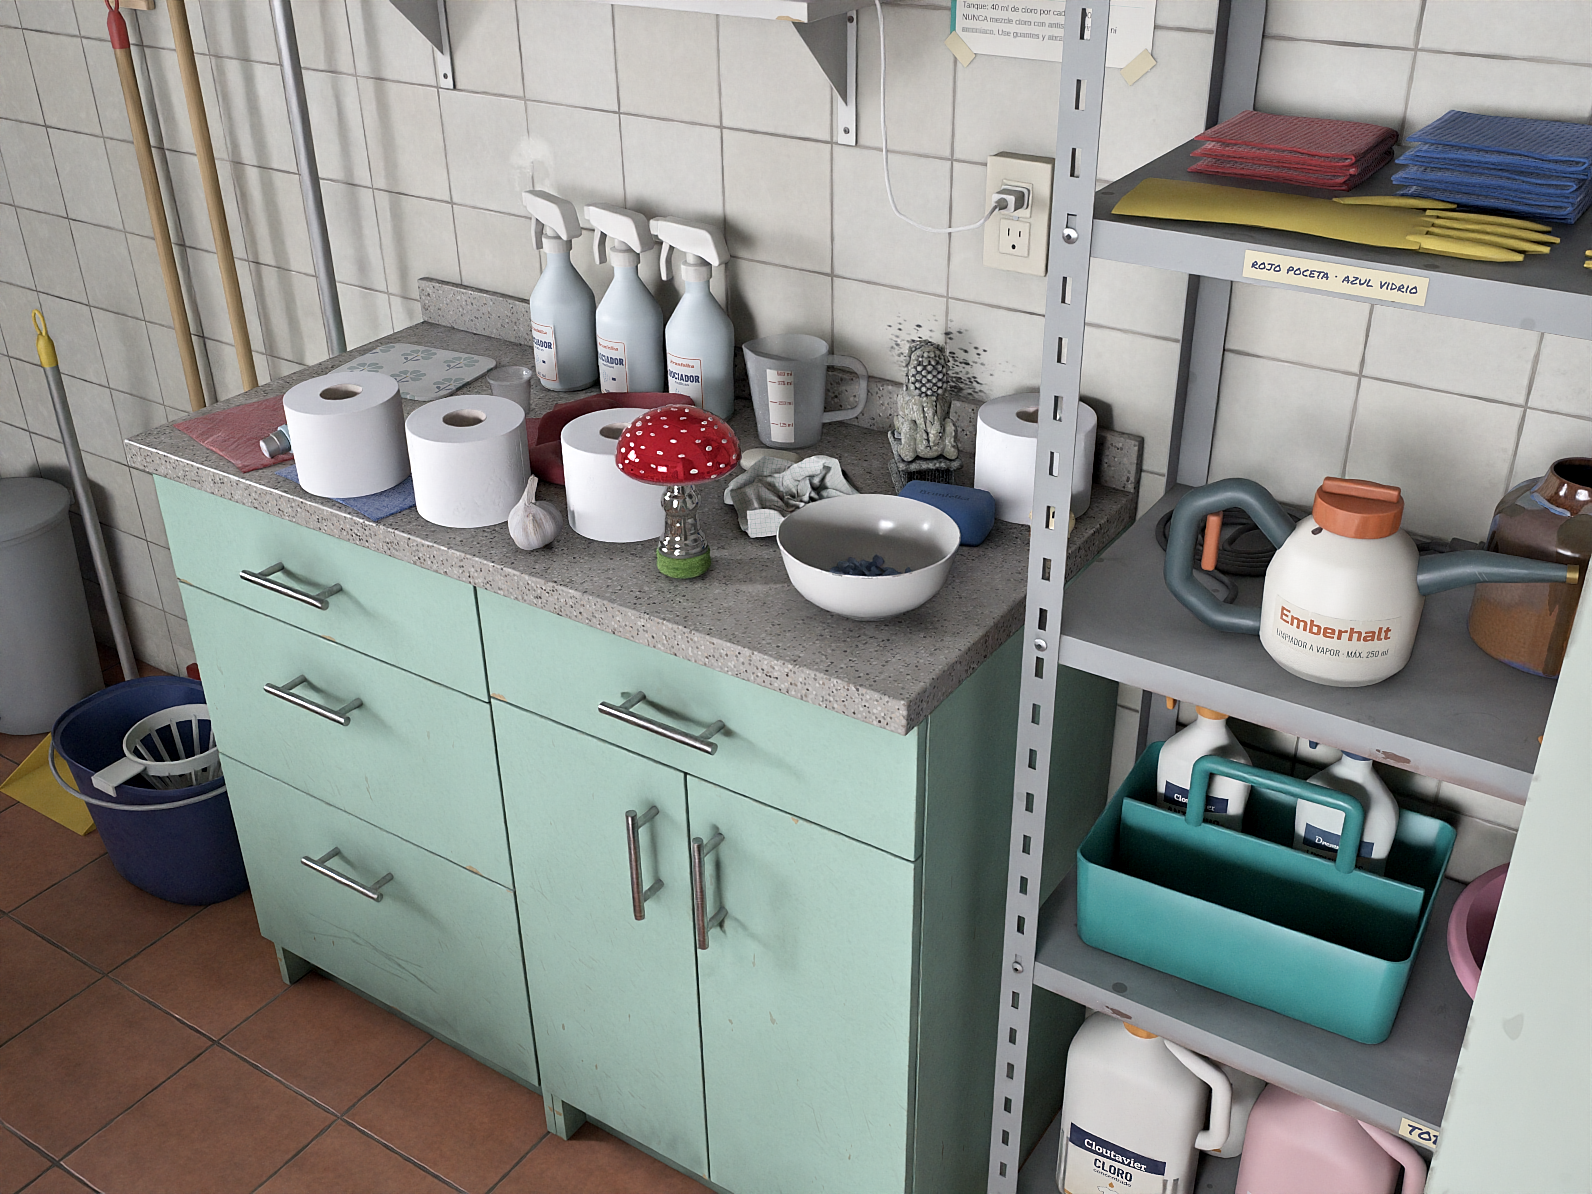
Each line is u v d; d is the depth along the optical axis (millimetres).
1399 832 1607
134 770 2329
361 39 2053
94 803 2316
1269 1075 1460
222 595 1909
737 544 1584
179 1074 2143
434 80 2012
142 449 1824
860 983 1548
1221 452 1618
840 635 1424
